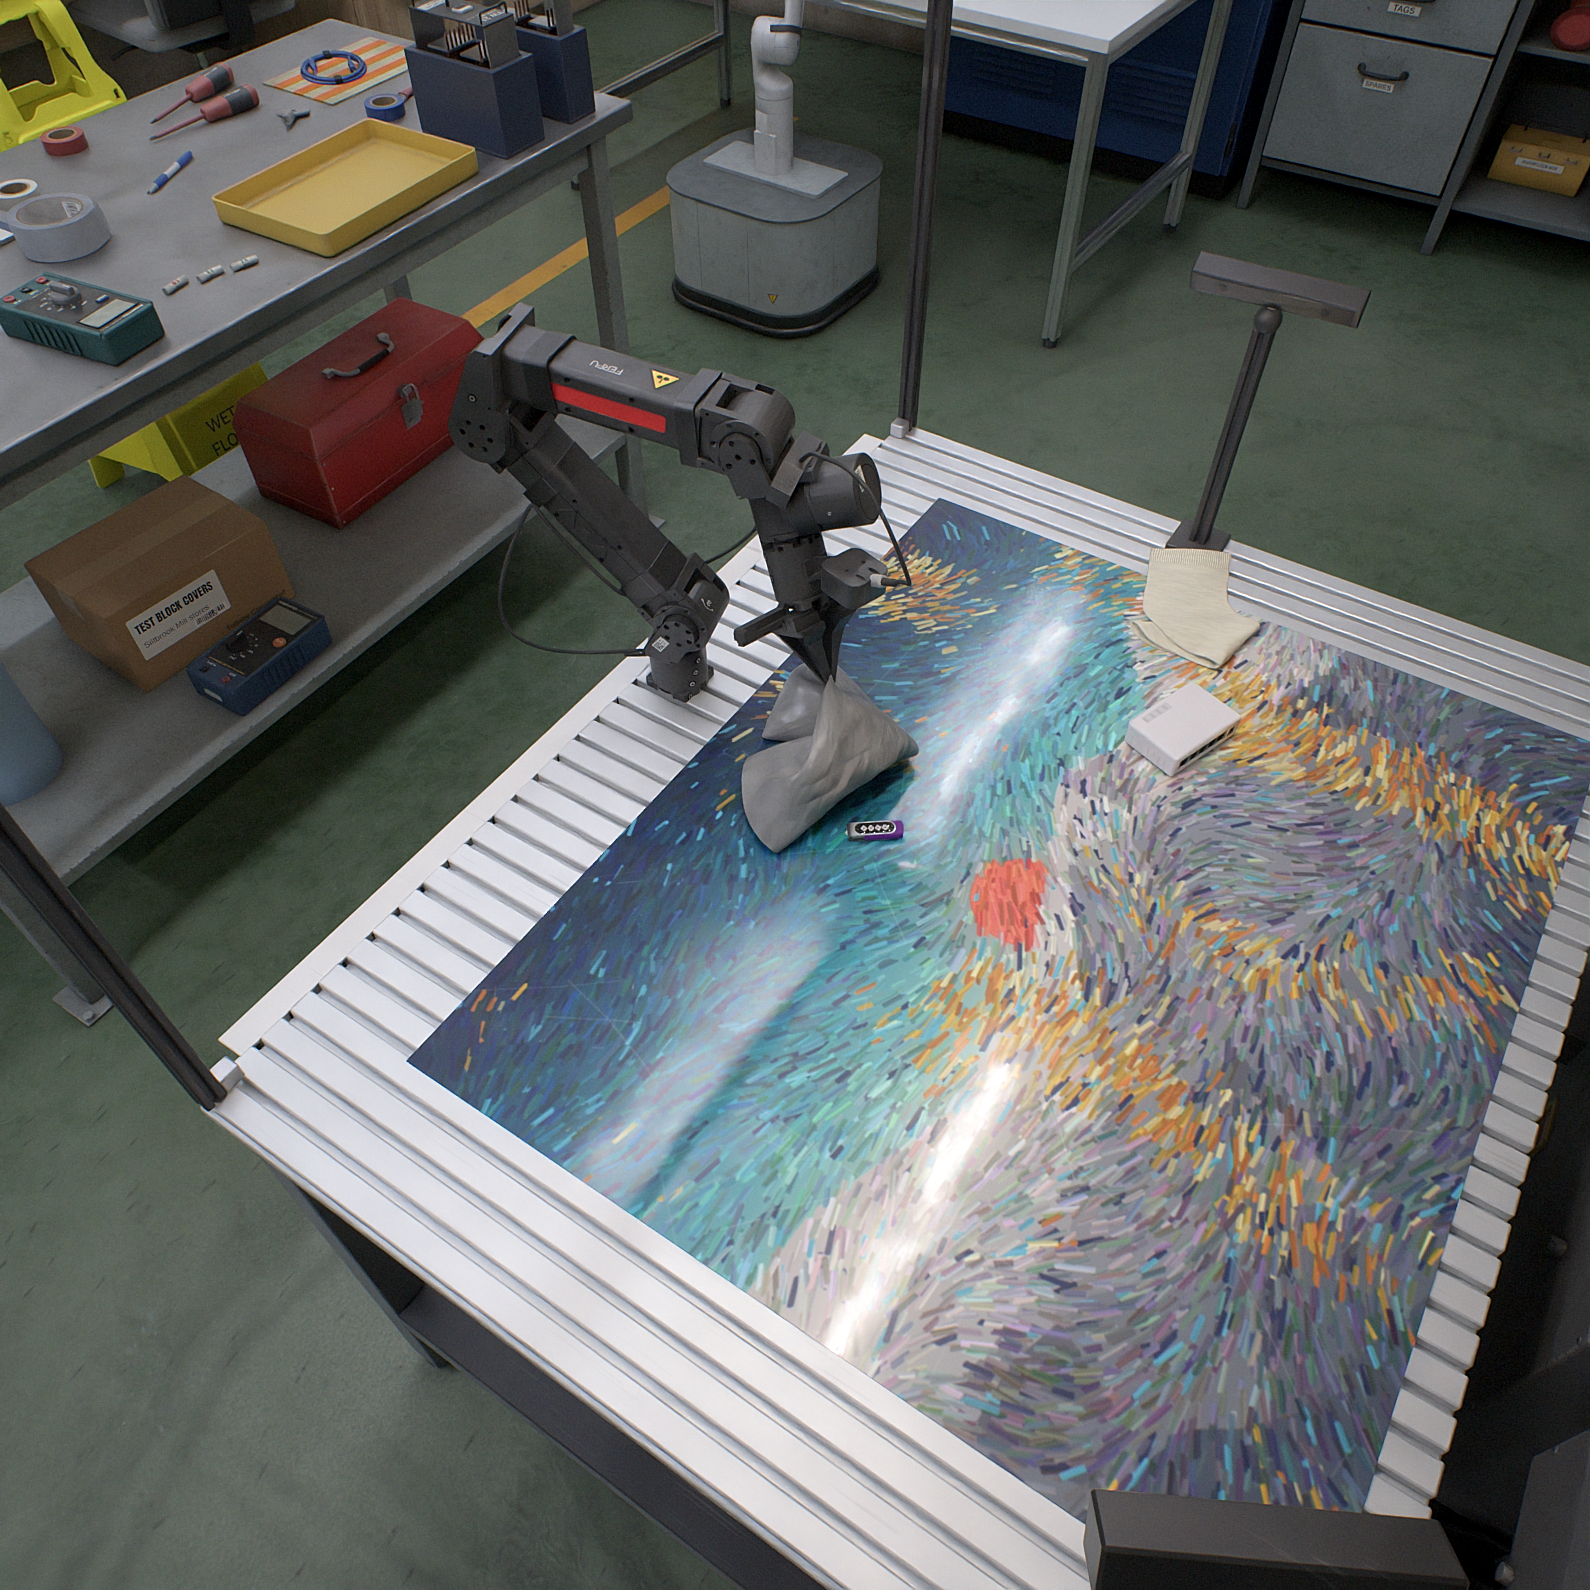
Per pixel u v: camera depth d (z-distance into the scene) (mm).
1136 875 1160
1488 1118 1003
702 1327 900
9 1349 1582
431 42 1866
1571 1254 1145
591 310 3256
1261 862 1170
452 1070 1032
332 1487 1479
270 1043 1050
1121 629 1381
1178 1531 432
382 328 2333
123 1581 1419
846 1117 1004
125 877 2063
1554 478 2766
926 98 1323
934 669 1340
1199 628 1364
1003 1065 1033
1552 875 1159
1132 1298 911
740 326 3195
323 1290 1627
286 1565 1428
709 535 2646
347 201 1783
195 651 2028
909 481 1562
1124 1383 873
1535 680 1328
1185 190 3443
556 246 3484
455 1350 1354
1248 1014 1064
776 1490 832
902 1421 859
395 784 2194
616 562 1196
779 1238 940
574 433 2458
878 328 3194
